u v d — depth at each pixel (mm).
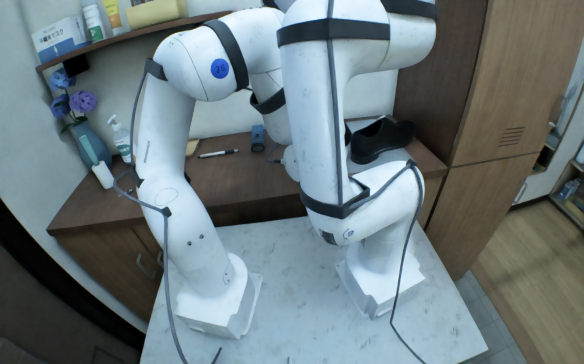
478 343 344
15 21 428
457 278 1269
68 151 741
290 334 395
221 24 216
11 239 465
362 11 175
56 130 680
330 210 236
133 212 582
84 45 553
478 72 504
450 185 729
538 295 1145
